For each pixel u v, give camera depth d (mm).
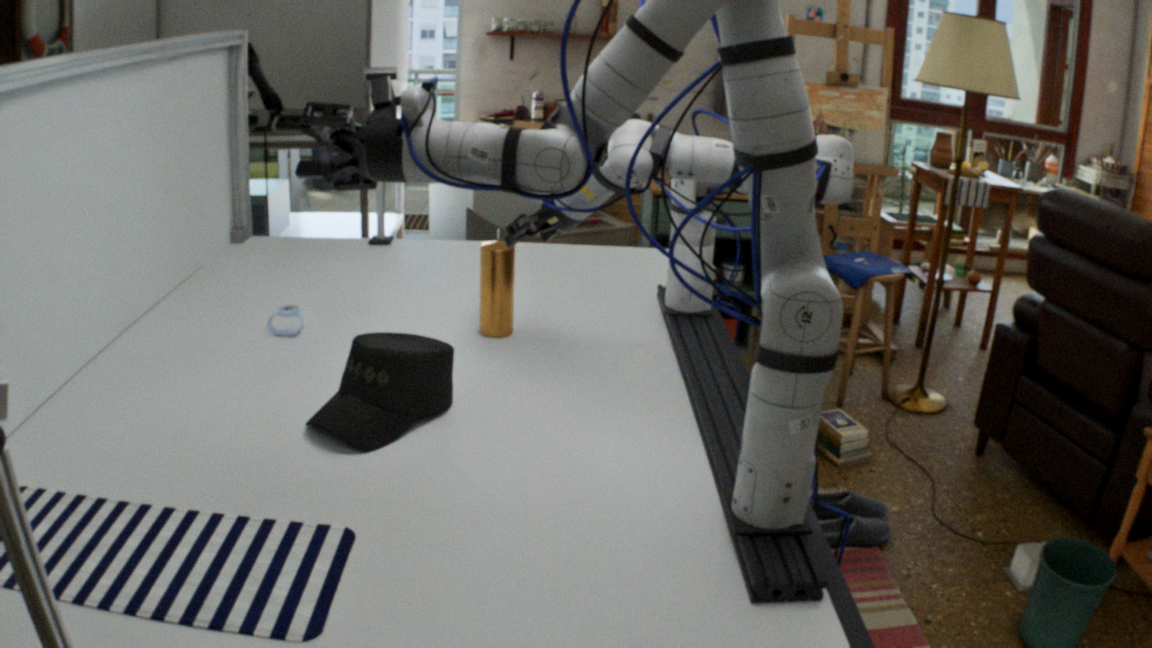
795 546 1006
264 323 1679
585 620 910
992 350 2782
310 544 996
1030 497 2632
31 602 515
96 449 1151
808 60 4826
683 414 1404
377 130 912
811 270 940
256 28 4448
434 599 926
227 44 1948
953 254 5304
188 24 4398
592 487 1178
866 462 2861
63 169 1298
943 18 2799
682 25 835
